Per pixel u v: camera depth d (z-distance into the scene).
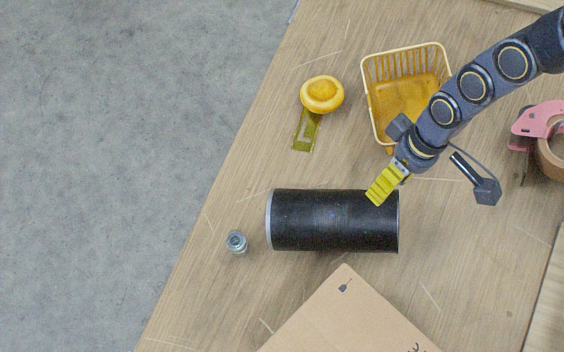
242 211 1.206
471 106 0.723
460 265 1.112
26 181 2.161
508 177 1.152
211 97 2.165
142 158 2.125
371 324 0.898
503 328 1.066
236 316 1.140
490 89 0.691
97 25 2.339
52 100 2.257
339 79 1.271
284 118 1.259
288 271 1.154
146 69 2.242
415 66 1.215
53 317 1.983
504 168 1.159
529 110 1.123
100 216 2.076
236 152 1.250
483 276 1.100
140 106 2.195
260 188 1.217
